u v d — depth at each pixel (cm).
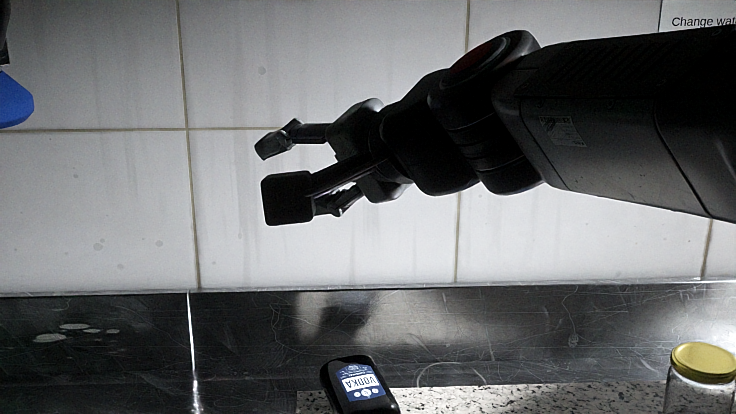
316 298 99.6
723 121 23.2
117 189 94.8
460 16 89.9
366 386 91.2
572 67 32.6
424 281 101.4
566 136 31.5
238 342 101.2
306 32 89.5
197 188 95.3
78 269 98.1
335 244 98.9
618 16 90.9
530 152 35.4
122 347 100.5
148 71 90.1
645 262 102.3
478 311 101.6
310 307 100.0
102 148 92.9
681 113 24.9
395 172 45.9
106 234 96.7
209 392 98.1
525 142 35.1
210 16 88.3
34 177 93.7
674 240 101.4
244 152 94.1
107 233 96.7
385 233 98.8
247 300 99.1
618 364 103.6
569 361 103.9
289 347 101.8
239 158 94.3
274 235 98.0
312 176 43.4
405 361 103.5
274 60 90.4
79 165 93.5
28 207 94.9
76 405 95.6
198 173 94.6
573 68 32.4
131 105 91.3
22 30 87.7
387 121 43.4
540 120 32.4
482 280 101.8
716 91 23.9
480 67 38.3
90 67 89.5
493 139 38.7
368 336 101.9
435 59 91.5
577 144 31.2
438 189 44.0
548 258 101.3
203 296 98.6
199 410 94.9
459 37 90.7
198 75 90.6
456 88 38.6
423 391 98.3
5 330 98.7
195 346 101.0
